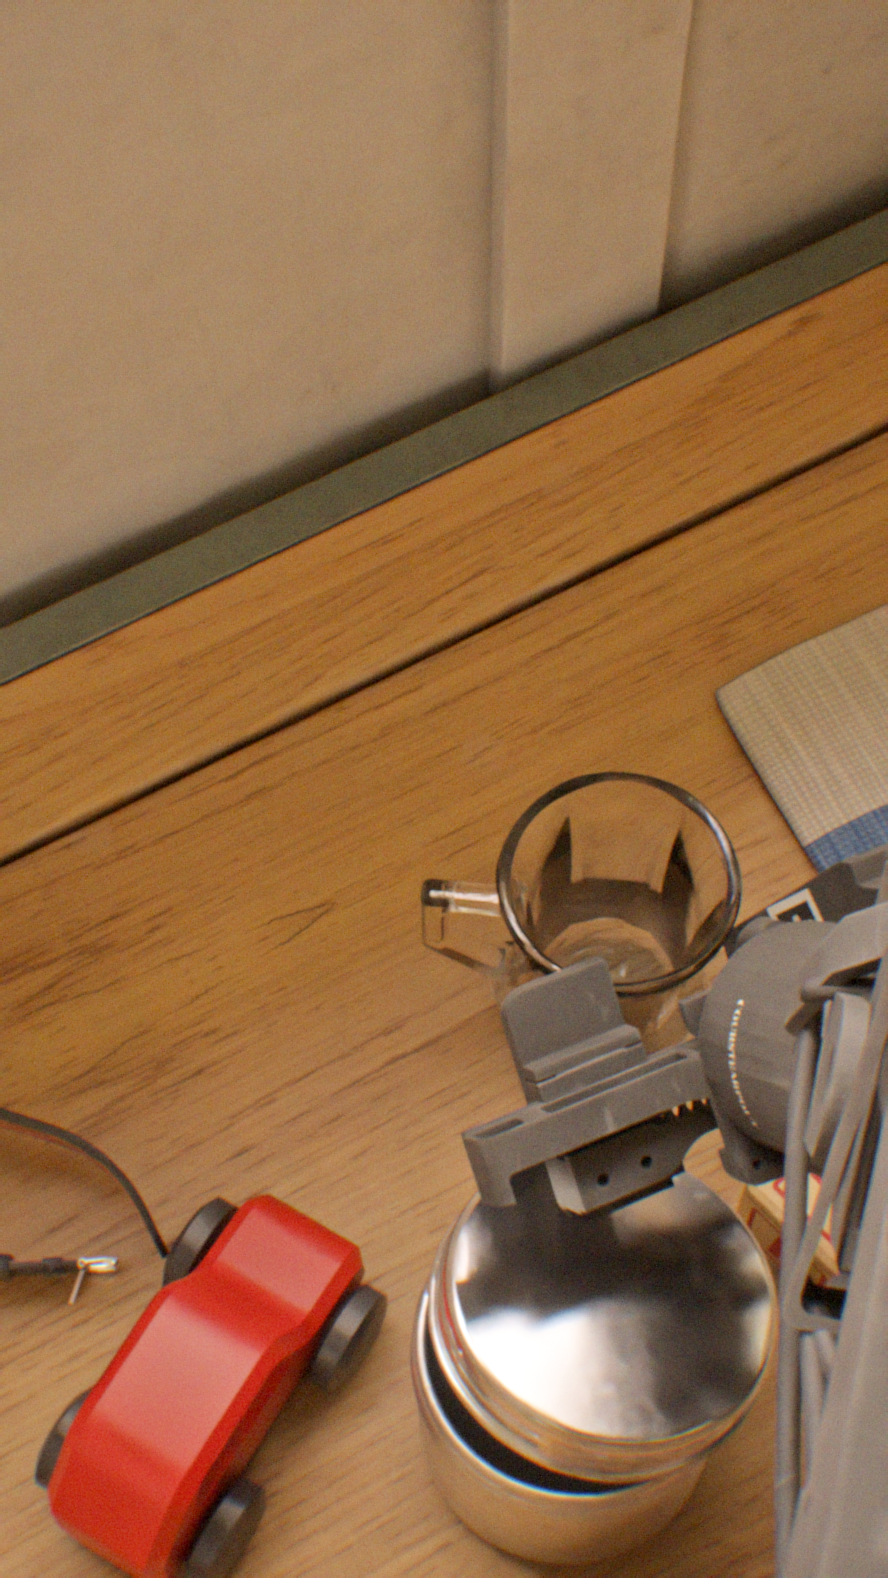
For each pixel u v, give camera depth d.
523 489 0.924
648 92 0.845
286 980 0.855
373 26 0.766
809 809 0.869
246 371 0.882
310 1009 0.851
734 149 0.918
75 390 0.843
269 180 0.802
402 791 0.880
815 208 0.979
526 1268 0.700
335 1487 0.792
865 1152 0.490
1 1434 0.800
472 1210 0.707
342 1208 0.825
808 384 0.939
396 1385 0.804
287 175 0.805
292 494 0.924
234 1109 0.838
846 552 0.913
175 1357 0.743
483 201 0.868
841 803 0.868
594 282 0.925
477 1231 0.703
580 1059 0.676
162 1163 0.832
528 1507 0.704
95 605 0.908
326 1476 0.794
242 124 0.774
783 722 0.879
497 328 0.927
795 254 0.960
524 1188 0.714
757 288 0.955
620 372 0.942
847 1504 0.273
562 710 0.891
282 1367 0.765
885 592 0.906
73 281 0.796
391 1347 0.808
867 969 0.557
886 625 0.896
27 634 0.904
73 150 0.746
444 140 0.829
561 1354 0.687
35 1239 0.823
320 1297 0.778
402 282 0.884
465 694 0.893
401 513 0.921
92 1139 0.835
